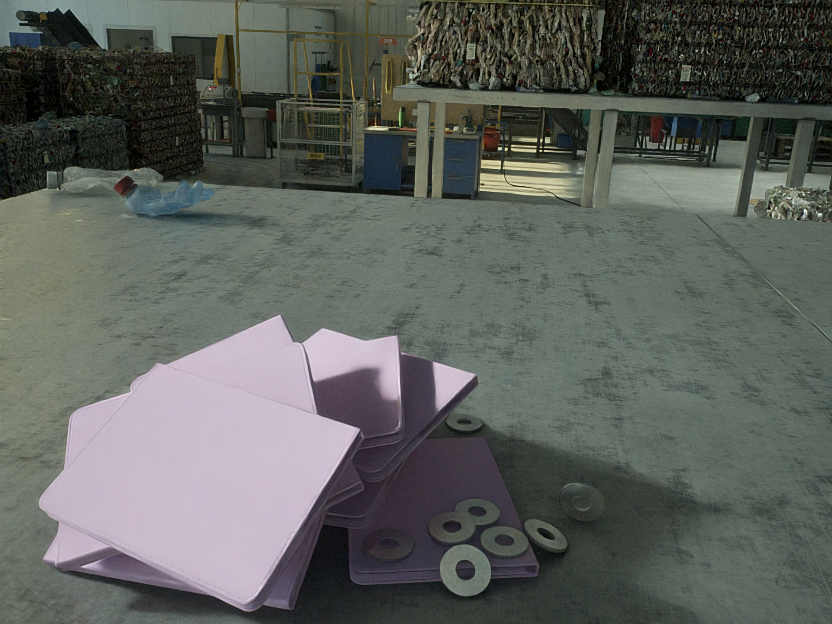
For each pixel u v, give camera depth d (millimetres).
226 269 939
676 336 768
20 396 585
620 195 10545
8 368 634
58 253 981
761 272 1020
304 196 1426
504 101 6092
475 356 697
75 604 371
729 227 1297
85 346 685
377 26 19966
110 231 1106
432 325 773
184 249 1024
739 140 19045
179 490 375
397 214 1298
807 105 5796
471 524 424
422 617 371
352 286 891
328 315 790
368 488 447
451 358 690
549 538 436
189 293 843
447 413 458
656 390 639
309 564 407
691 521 458
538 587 396
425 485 470
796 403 625
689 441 555
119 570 379
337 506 430
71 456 413
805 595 397
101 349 680
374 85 9934
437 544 413
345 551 418
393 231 1173
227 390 416
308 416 394
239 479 373
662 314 834
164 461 389
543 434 557
